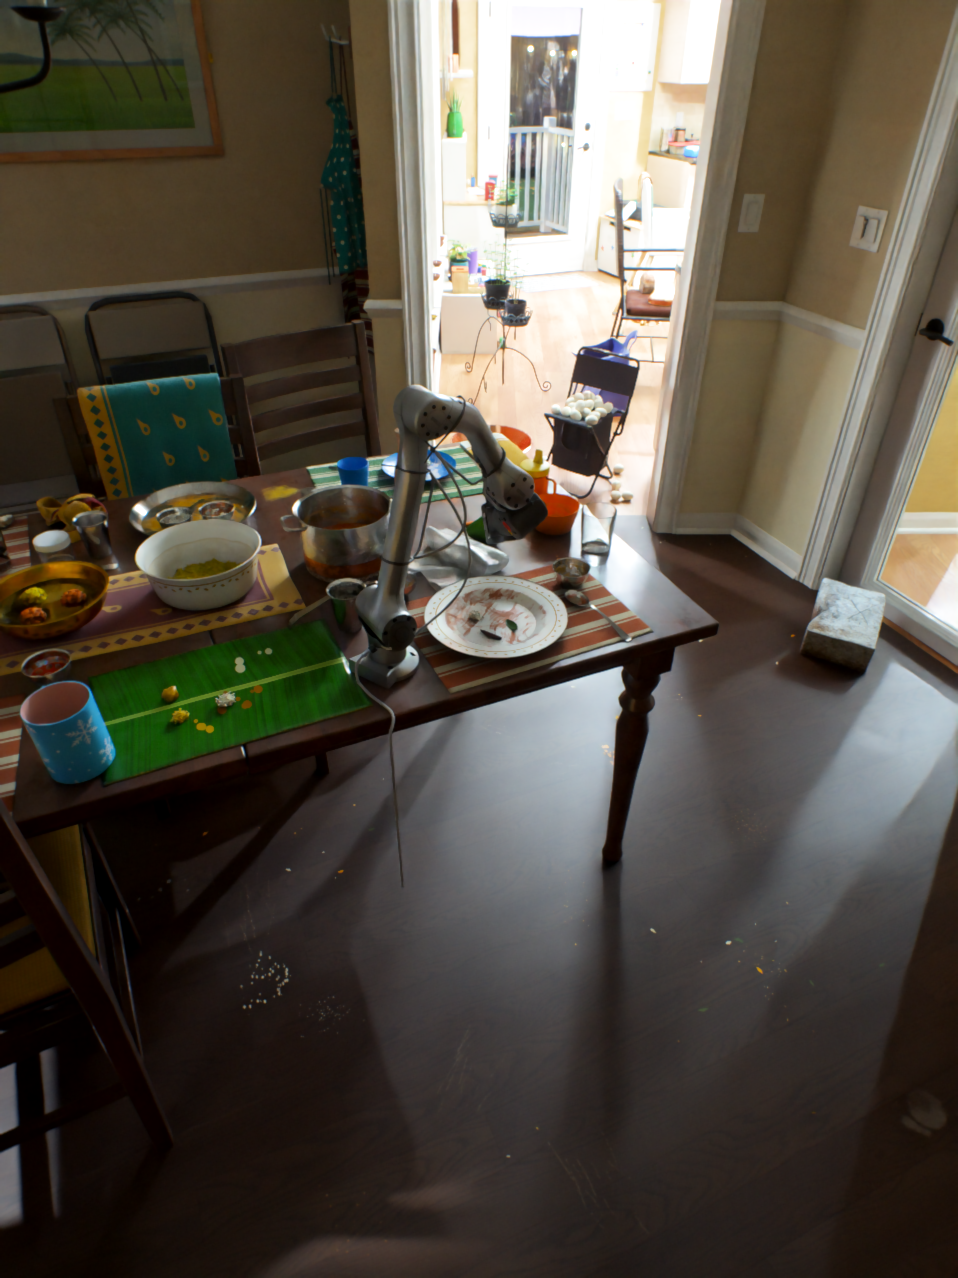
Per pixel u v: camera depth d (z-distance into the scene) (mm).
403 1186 1443
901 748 2352
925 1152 1494
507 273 6939
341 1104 1553
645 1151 1491
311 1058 1622
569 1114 1542
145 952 1807
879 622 2657
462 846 2052
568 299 6420
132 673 1401
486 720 2434
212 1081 1585
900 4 2213
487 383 4829
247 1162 1471
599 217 6999
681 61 6263
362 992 1736
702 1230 1393
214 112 2766
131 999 1546
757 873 1993
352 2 2329
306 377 2413
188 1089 1573
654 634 1510
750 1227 1397
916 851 2052
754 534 3257
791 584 3061
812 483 2923
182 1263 1349
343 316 3338
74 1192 1431
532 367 5073
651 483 3394
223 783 2219
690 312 2848
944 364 2436
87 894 1407
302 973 1770
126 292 2950
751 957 1810
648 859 2025
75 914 1351
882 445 2713
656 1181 1452
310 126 2920
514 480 1325
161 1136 1464
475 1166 1469
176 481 2095
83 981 1199
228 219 2976
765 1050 1643
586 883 1965
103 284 2927
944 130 2172
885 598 2843
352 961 1794
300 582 1644
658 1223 1401
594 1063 1619
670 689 2558
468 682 1390
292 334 2337
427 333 2879
